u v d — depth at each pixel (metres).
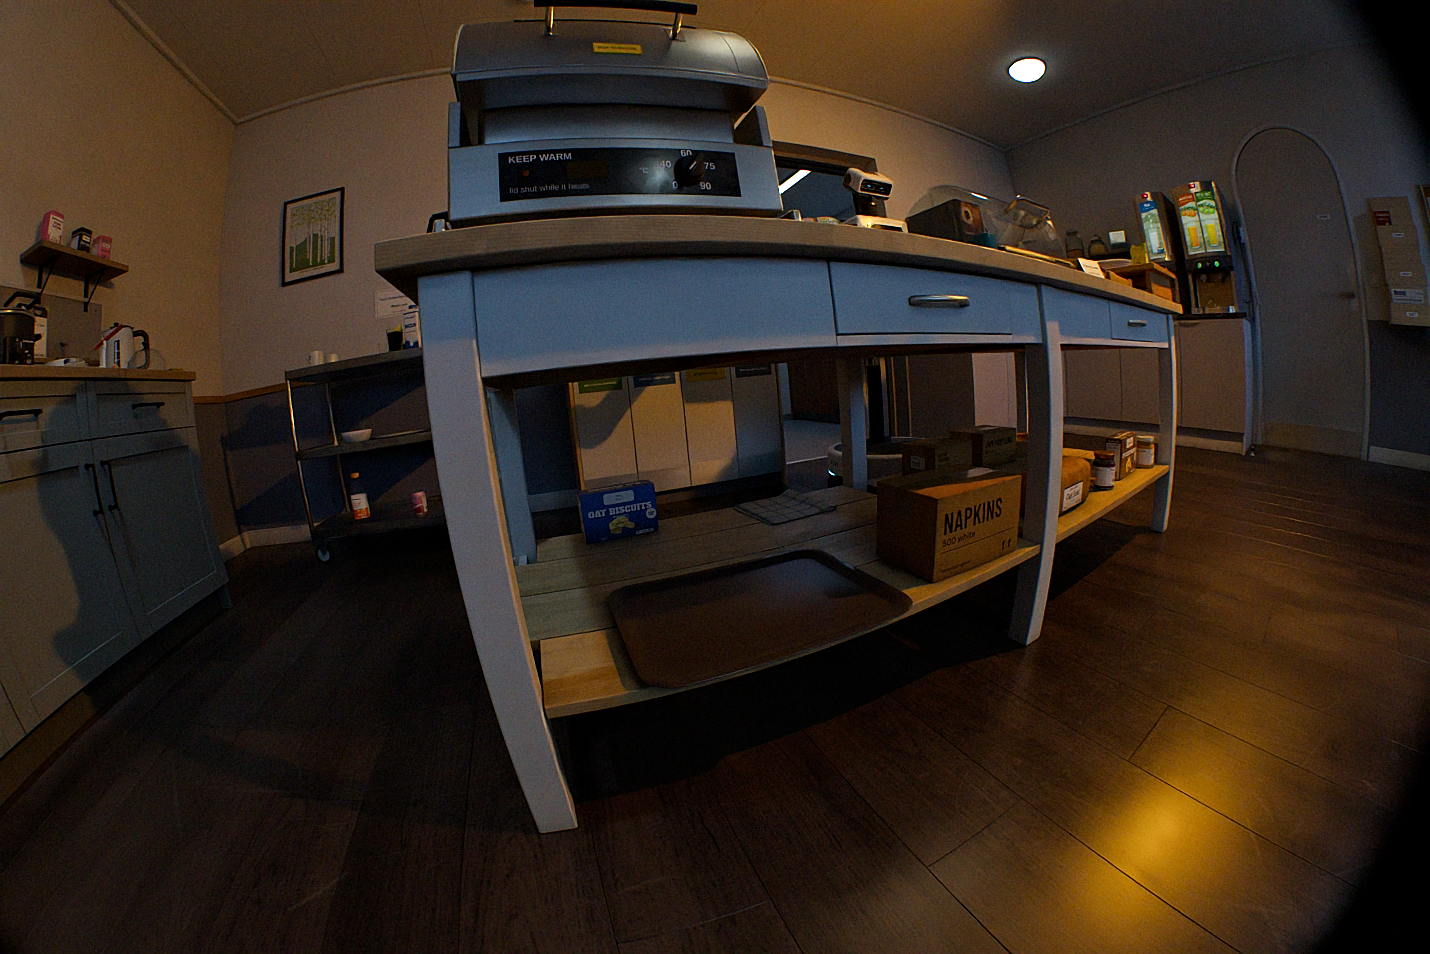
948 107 2.654
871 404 2.043
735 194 0.543
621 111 0.527
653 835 0.517
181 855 0.289
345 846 0.440
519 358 0.471
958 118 2.791
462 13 1.615
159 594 0.875
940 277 0.595
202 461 1.729
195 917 0.200
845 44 2.092
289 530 2.138
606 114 0.523
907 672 0.796
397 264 0.387
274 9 1.071
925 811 0.461
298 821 0.461
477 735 0.751
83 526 0.605
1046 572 0.736
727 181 0.539
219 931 0.202
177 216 1.400
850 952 0.284
